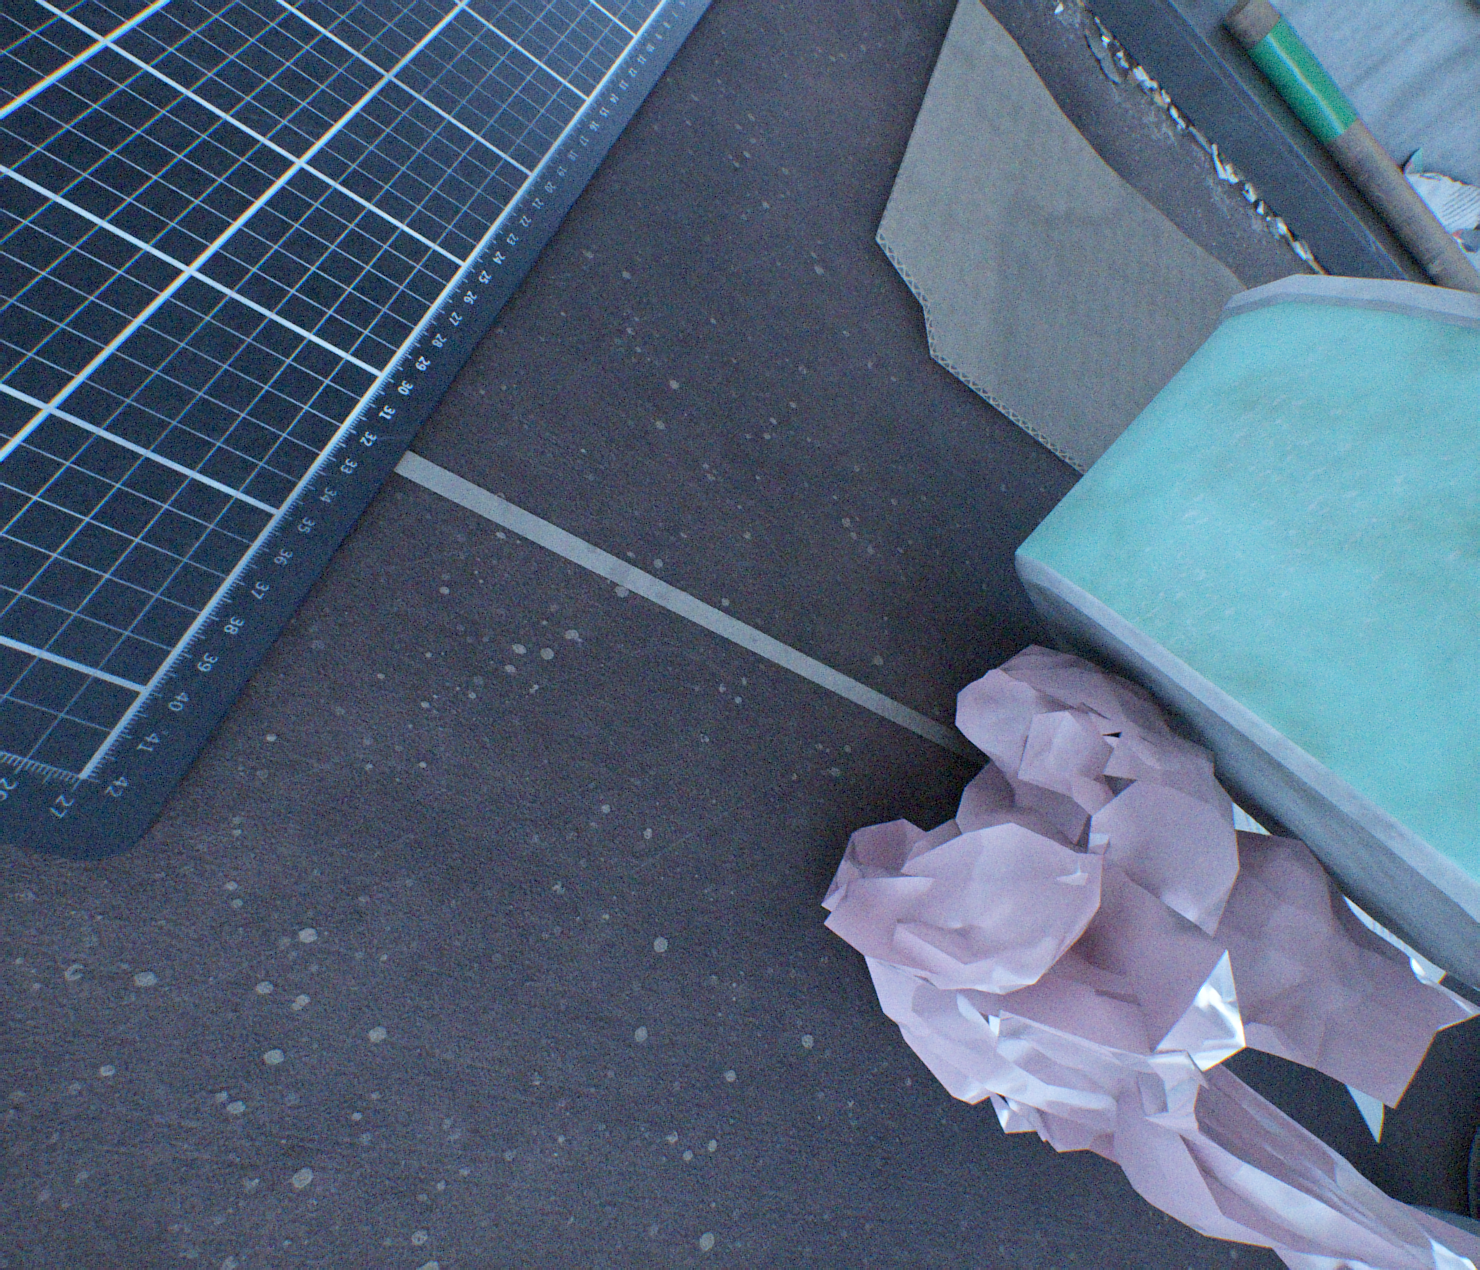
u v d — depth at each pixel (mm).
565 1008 152
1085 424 314
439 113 195
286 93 175
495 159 200
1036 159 358
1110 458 192
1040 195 350
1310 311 160
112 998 119
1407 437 136
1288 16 509
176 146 159
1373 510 136
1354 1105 280
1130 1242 209
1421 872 120
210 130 164
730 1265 155
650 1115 155
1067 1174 204
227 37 172
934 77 329
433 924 145
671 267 225
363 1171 129
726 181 249
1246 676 142
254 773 137
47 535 130
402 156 186
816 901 189
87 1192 112
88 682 127
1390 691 125
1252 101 477
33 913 118
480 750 158
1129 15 458
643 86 238
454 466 173
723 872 178
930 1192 182
